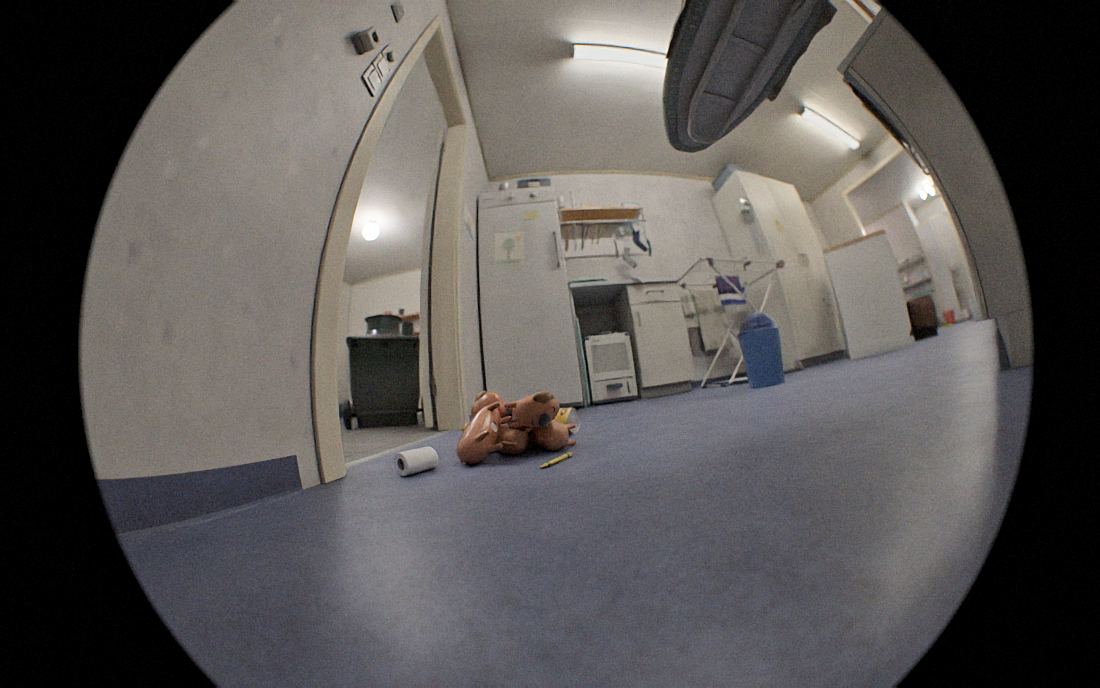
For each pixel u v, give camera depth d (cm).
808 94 111.8
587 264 250.0
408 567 15.1
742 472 26.1
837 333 188.3
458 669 6.5
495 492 33.6
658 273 251.1
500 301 179.0
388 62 43.6
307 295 35.7
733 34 25.2
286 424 28.5
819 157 189.6
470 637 8.9
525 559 17.2
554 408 53.8
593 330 240.6
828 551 8.5
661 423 73.4
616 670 6.4
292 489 26.1
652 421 80.0
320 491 29.2
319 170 33.8
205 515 9.7
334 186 39.6
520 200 192.1
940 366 25.1
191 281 12.2
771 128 173.8
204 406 14.1
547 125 200.9
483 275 181.5
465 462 50.5
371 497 29.9
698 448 40.9
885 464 12.6
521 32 104.7
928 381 22.9
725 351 241.7
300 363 33.5
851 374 72.1
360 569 13.5
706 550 14.3
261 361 25.0
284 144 22.7
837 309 185.2
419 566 15.5
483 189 226.8
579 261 250.2
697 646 6.6
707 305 236.2
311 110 25.6
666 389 193.8
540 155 239.5
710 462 32.7
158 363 7.6
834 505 12.4
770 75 33.1
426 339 126.3
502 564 16.6
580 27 102.9
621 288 206.2
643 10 83.5
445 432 108.9
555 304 179.6
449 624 9.7
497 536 21.2
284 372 29.6
